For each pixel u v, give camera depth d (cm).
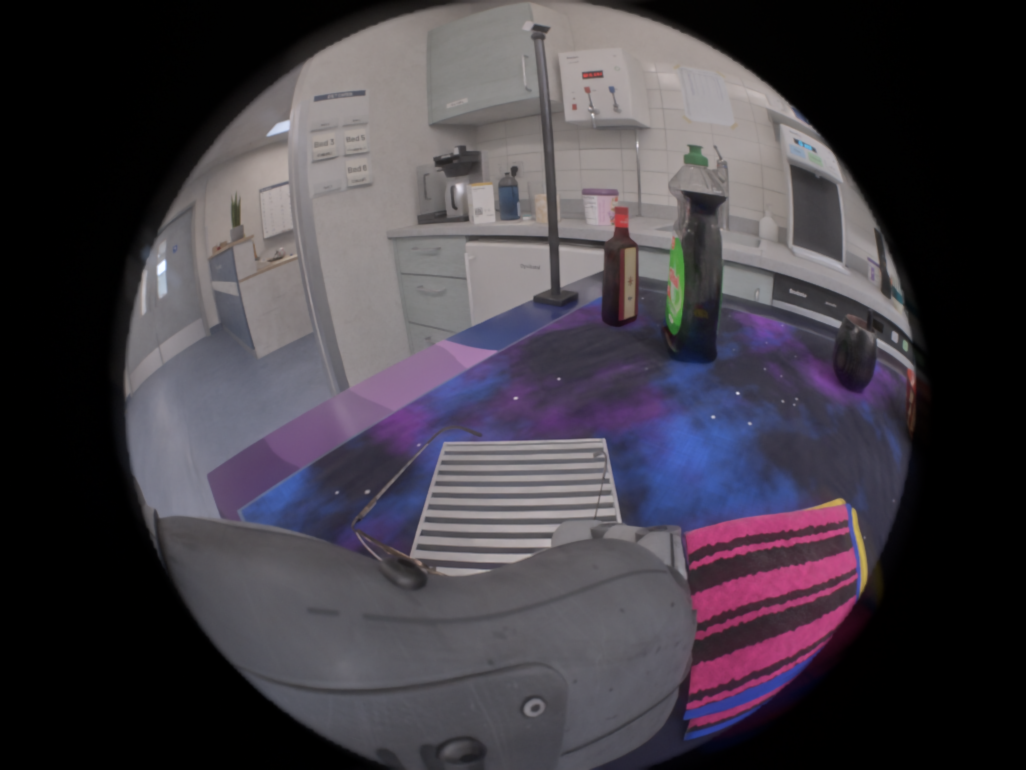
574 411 37.0
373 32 82.1
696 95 95.5
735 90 81.6
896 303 47.9
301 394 215.7
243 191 351.3
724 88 84.6
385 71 107.7
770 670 10.2
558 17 91.1
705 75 85.5
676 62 89.1
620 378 41.9
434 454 32.5
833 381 38.1
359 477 30.1
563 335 53.3
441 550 23.1
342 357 148.5
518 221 119.5
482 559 21.6
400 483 29.5
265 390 225.1
